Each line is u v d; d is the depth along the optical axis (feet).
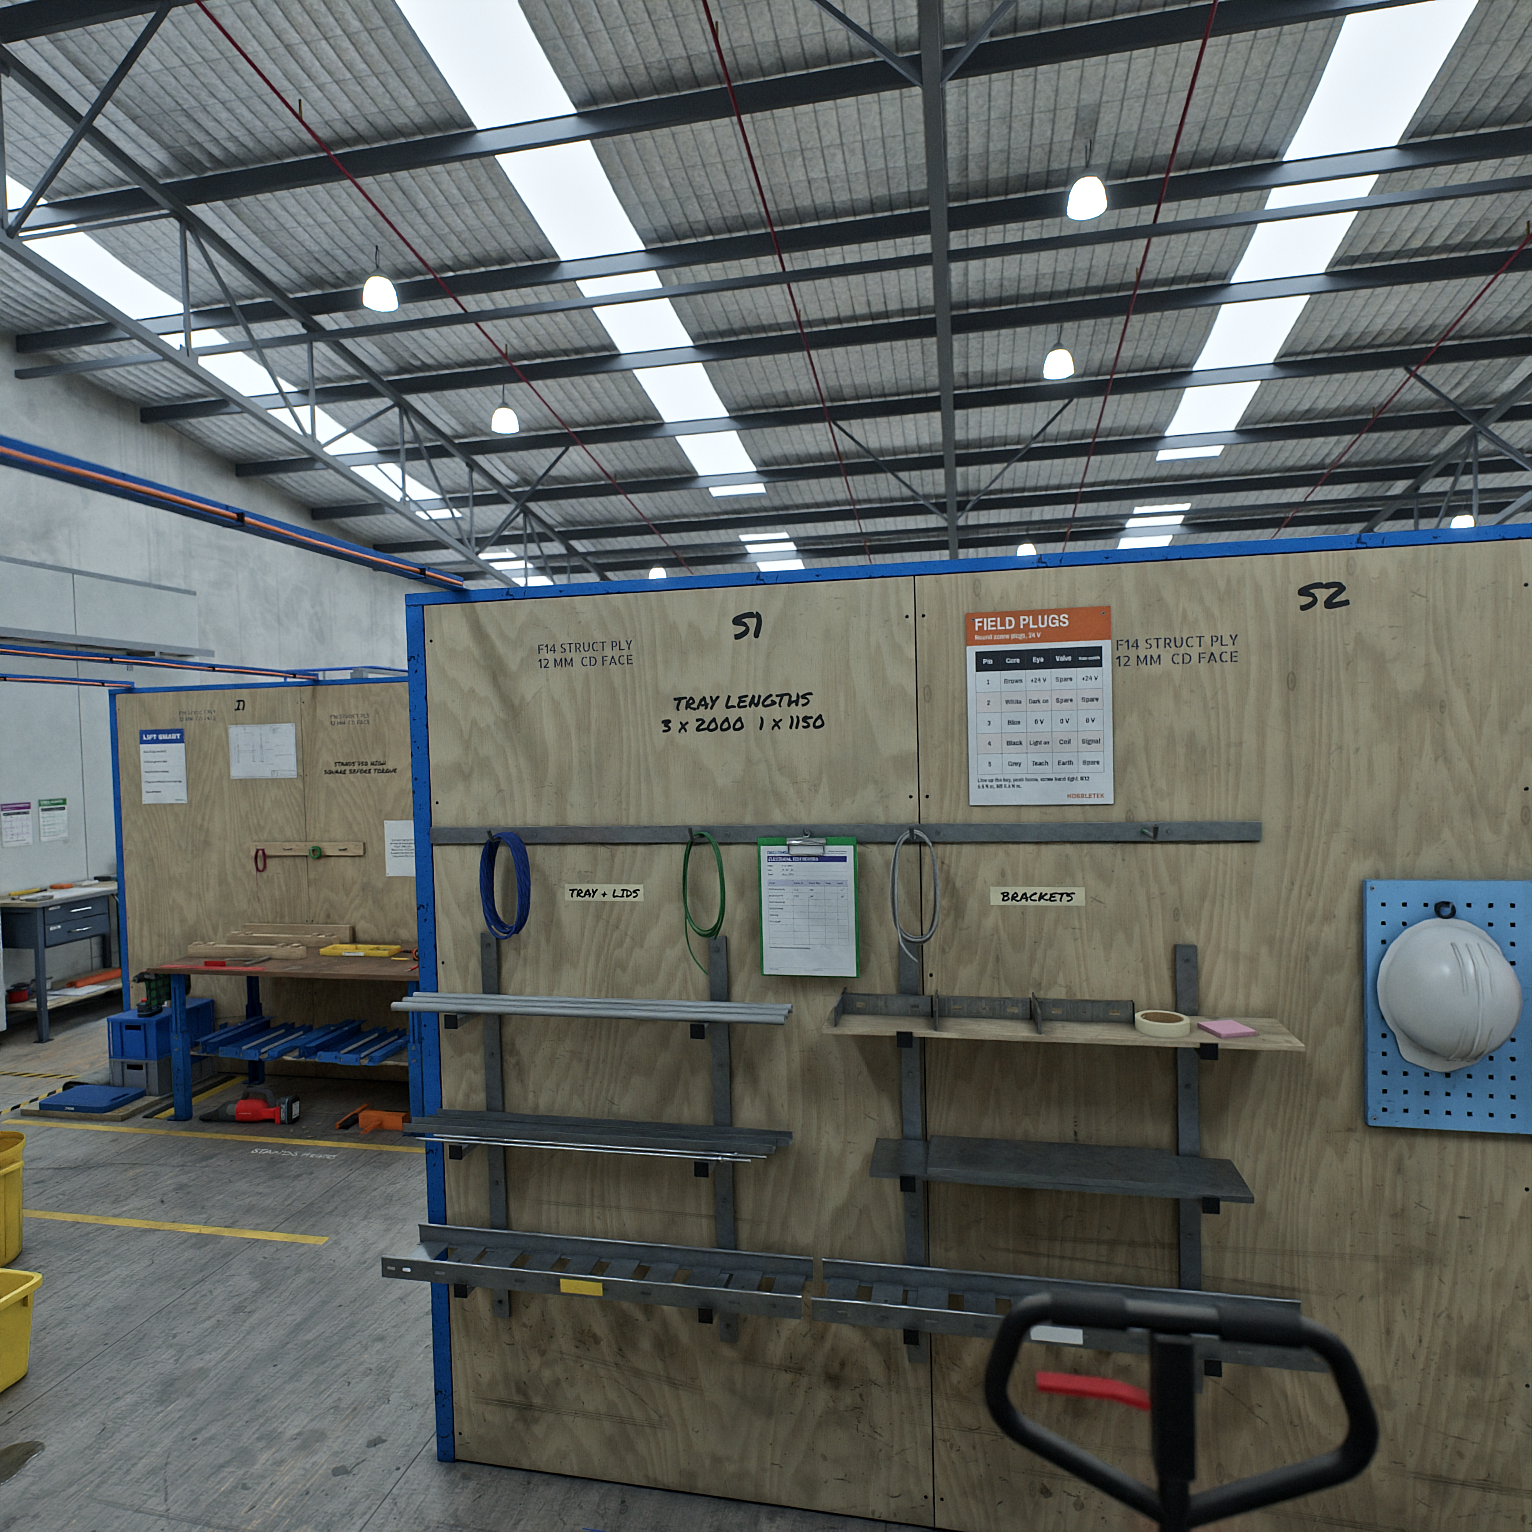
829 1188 7.188
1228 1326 3.135
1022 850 6.809
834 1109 7.158
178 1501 7.603
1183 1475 3.179
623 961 7.461
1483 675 6.175
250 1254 11.305
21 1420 8.581
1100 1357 6.824
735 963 7.275
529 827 7.555
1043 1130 6.849
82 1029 20.800
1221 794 6.525
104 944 23.453
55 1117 15.765
